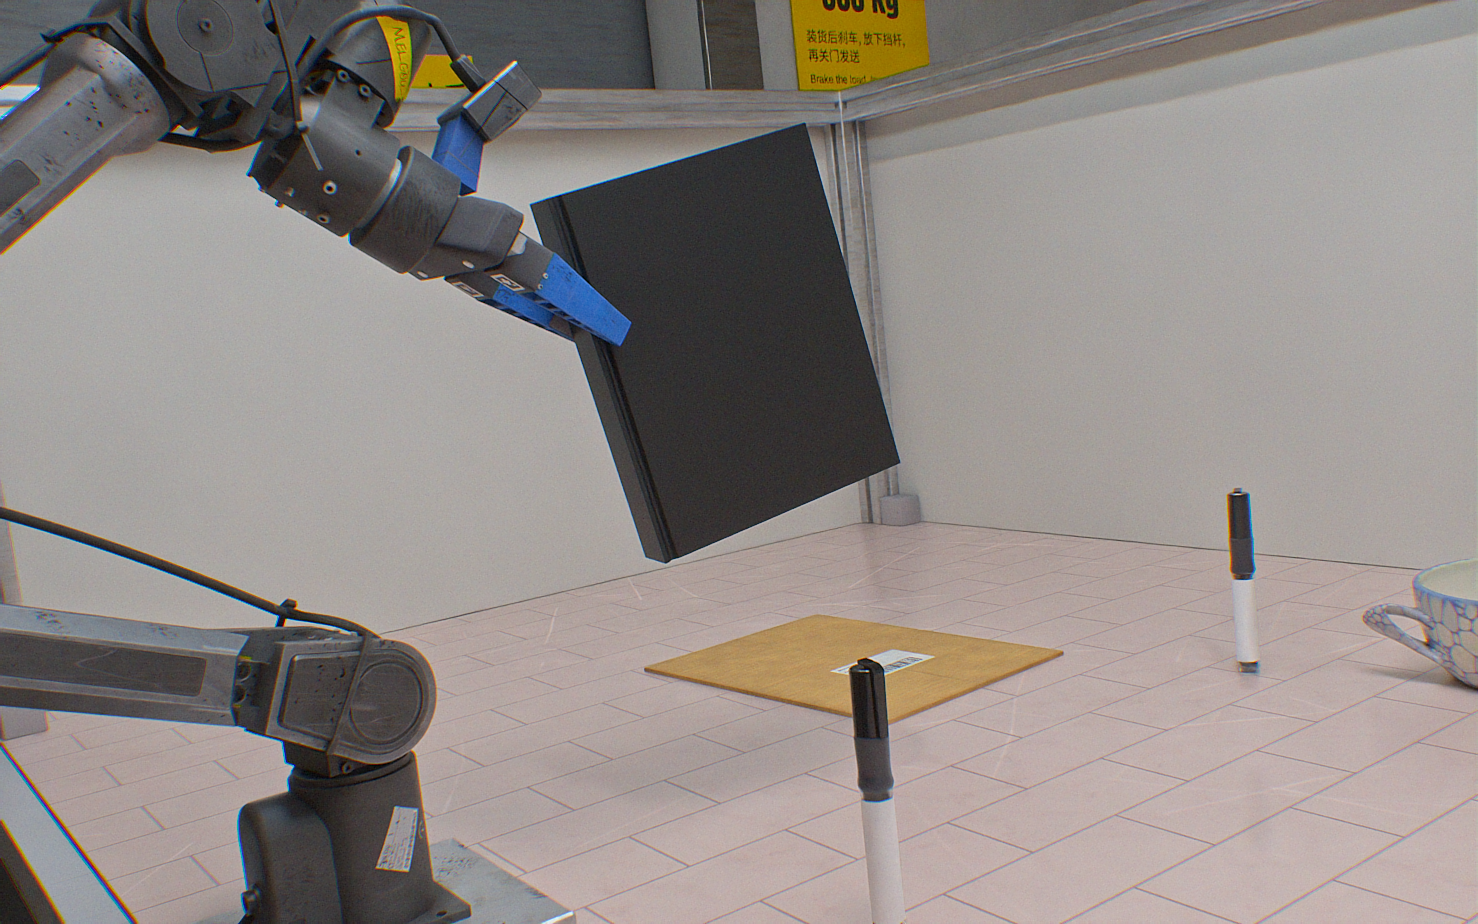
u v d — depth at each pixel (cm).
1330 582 128.5
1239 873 70.3
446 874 77.6
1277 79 133.4
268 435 141.3
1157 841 75.3
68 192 59.6
